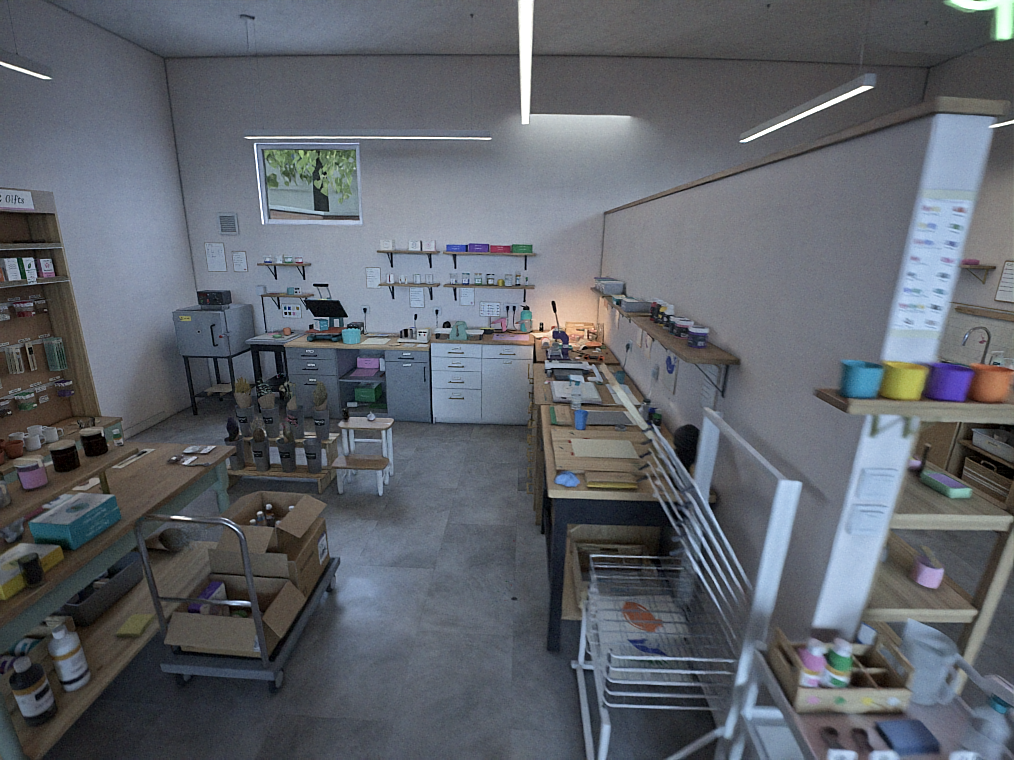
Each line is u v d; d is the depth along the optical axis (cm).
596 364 391.2
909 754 98.6
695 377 223.4
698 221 224.5
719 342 197.1
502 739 179.7
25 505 139.8
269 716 185.7
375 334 513.2
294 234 507.0
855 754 99.0
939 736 102.4
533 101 462.7
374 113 470.9
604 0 343.2
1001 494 313.7
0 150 316.6
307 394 483.9
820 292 129.8
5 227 322.2
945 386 98.9
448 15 372.6
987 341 367.6
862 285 113.3
